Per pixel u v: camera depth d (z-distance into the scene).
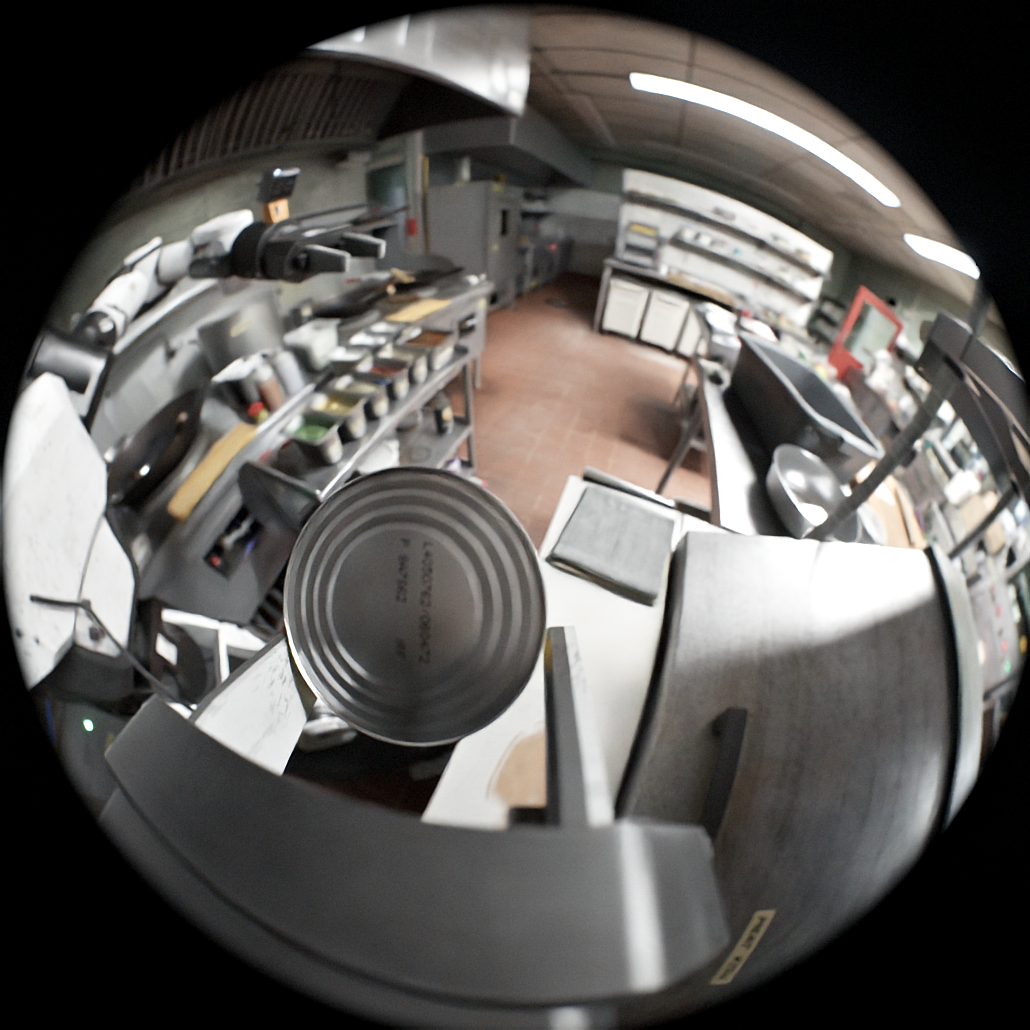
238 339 0.717
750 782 0.175
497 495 1.656
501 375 2.392
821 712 0.183
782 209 2.217
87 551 0.084
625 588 0.359
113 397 0.443
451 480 0.082
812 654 0.226
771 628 0.267
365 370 0.800
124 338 0.378
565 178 3.416
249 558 0.812
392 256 1.577
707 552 0.358
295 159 0.564
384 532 0.078
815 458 0.488
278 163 0.509
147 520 0.508
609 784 0.237
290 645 0.070
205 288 0.579
